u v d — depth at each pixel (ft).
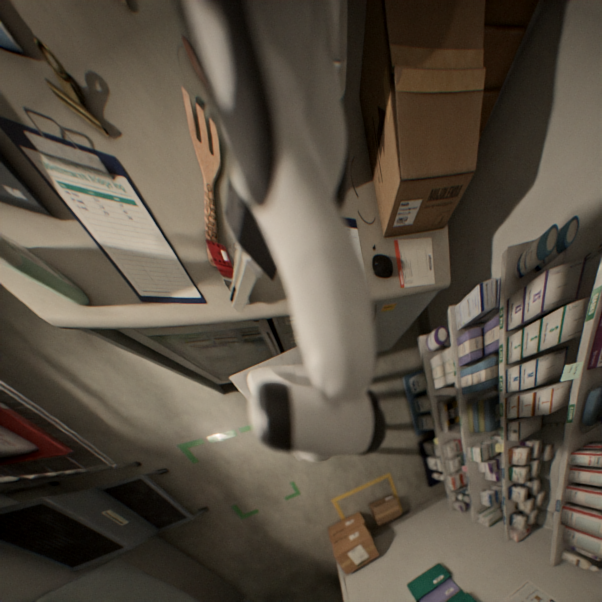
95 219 1.750
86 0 1.661
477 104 2.135
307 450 0.838
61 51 1.651
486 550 4.826
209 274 2.001
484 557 4.660
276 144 0.547
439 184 2.233
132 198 1.784
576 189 2.734
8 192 1.616
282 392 0.688
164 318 1.965
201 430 4.388
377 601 4.496
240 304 1.297
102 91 1.703
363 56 2.023
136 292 1.874
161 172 1.817
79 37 1.664
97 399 3.768
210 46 0.544
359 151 2.241
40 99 1.647
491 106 3.027
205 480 4.678
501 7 2.570
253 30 0.525
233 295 1.310
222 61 0.537
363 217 2.367
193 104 1.826
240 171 0.586
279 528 5.747
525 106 2.946
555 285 2.435
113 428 3.921
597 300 2.061
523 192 3.102
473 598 3.738
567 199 2.802
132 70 1.730
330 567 6.927
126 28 1.709
